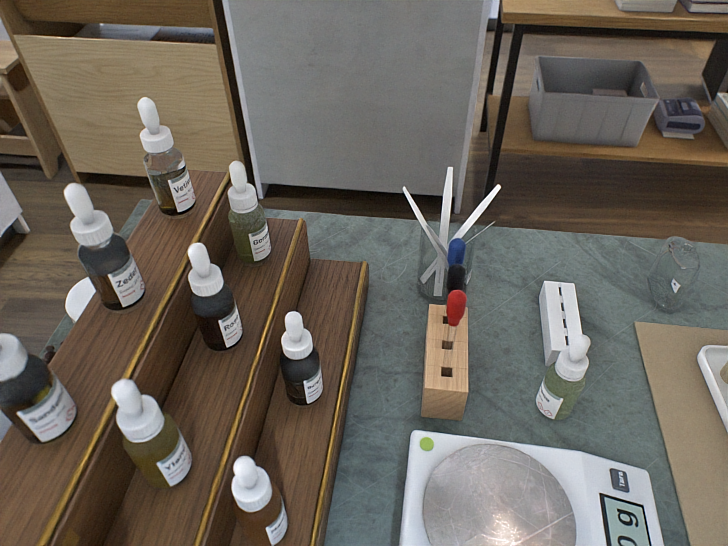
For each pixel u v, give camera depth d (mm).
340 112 1909
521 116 2233
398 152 1993
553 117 2028
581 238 692
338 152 2027
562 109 2000
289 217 727
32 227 2126
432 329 531
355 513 461
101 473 352
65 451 347
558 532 403
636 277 645
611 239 691
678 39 3230
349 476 483
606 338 584
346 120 1928
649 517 436
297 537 415
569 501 418
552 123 2045
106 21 1871
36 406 321
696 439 499
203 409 429
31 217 2168
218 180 542
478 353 572
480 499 420
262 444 467
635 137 2043
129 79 1925
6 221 1959
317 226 714
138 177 2344
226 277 527
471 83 1774
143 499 381
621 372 554
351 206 2194
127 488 388
